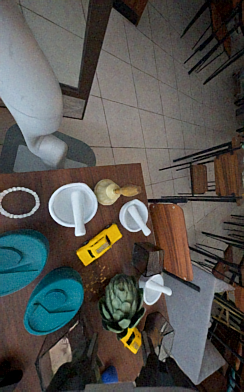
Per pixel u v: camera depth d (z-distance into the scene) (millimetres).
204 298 844
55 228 253
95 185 305
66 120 917
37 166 574
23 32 114
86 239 291
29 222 228
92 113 1038
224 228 3092
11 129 528
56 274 219
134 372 378
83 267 287
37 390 234
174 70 1779
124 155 1236
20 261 177
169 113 1701
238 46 3903
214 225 2687
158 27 1566
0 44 105
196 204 2178
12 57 115
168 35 1695
